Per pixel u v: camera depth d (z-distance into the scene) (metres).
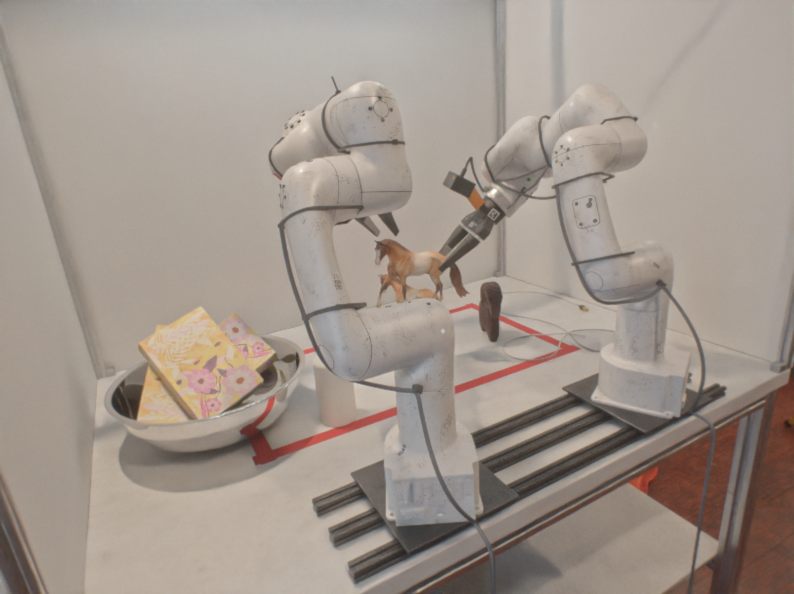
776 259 0.981
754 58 0.940
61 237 1.086
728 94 0.992
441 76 1.440
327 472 0.807
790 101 0.906
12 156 0.852
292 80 1.249
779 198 0.954
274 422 0.958
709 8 0.989
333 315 0.562
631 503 1.355
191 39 1.124
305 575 0.623
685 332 1.185
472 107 1.515
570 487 0.743
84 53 1.039
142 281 1.203
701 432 0.925
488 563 1.208
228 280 1.299
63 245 1.095
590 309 1.377
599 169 0.747
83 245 1.126
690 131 1.073
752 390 0.945
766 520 1.556
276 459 0.848
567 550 1.226
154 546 0.686
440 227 1.571
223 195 1.240
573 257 0.785
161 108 1.130
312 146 0.704
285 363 1.053
